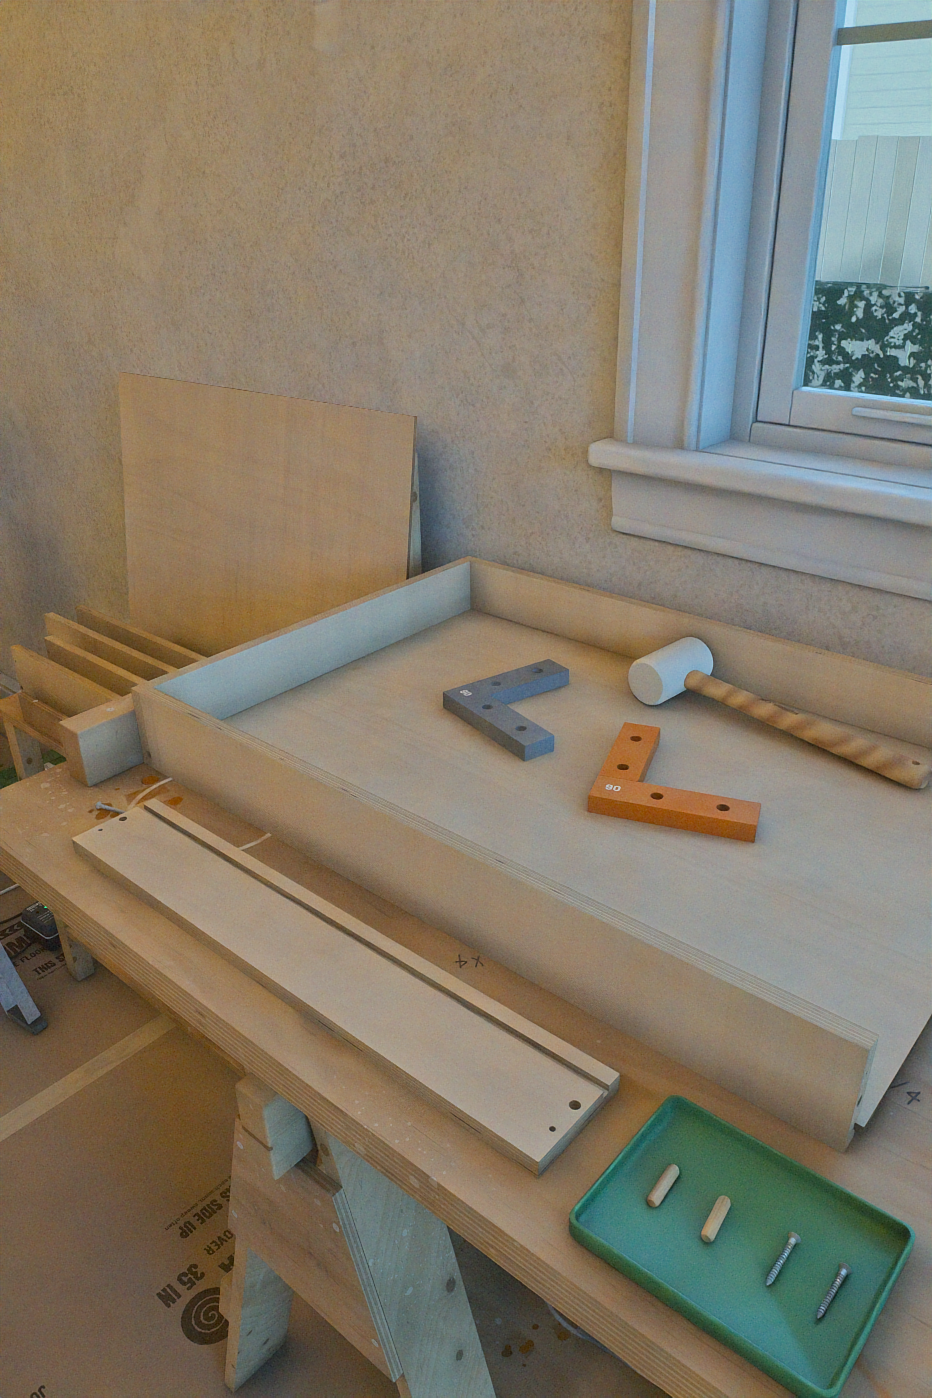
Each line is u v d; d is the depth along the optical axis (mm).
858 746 977
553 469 1321
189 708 974
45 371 2093
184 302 1704
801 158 1057
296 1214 869
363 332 1456
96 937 838
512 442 1349
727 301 1122
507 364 1308
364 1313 851
